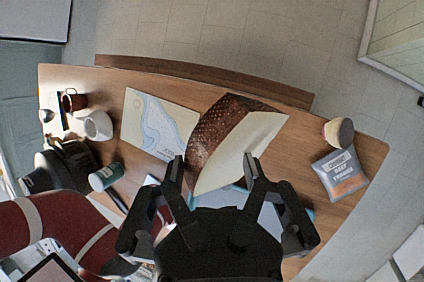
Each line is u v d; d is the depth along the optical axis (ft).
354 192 1.378
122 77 1.761
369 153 1.223
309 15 2.656
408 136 2.649
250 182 0.478
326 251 4.336
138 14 3.703
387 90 2.577
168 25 3.609
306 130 1.366
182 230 0.310
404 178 2.932
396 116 2.653
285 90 2.120
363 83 2.741
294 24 2.826
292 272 1.971
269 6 2.839
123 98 1.851
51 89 2.297
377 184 3.251
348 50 2.636
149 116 1.799
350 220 3.780
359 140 1.226
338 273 4.472
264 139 0.576
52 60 4.606
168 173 0.500
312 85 3.144
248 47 3.294
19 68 3.603
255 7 2.931
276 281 0.210
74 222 1.008
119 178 2.187
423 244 2.640
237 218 0.356
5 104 3.519
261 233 0.322
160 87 1.660
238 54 3.411
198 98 1.579
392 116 2.691
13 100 3.745
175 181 0.470
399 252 3.344
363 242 3.829
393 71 2.223
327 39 2.713
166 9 3.470
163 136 1.827
